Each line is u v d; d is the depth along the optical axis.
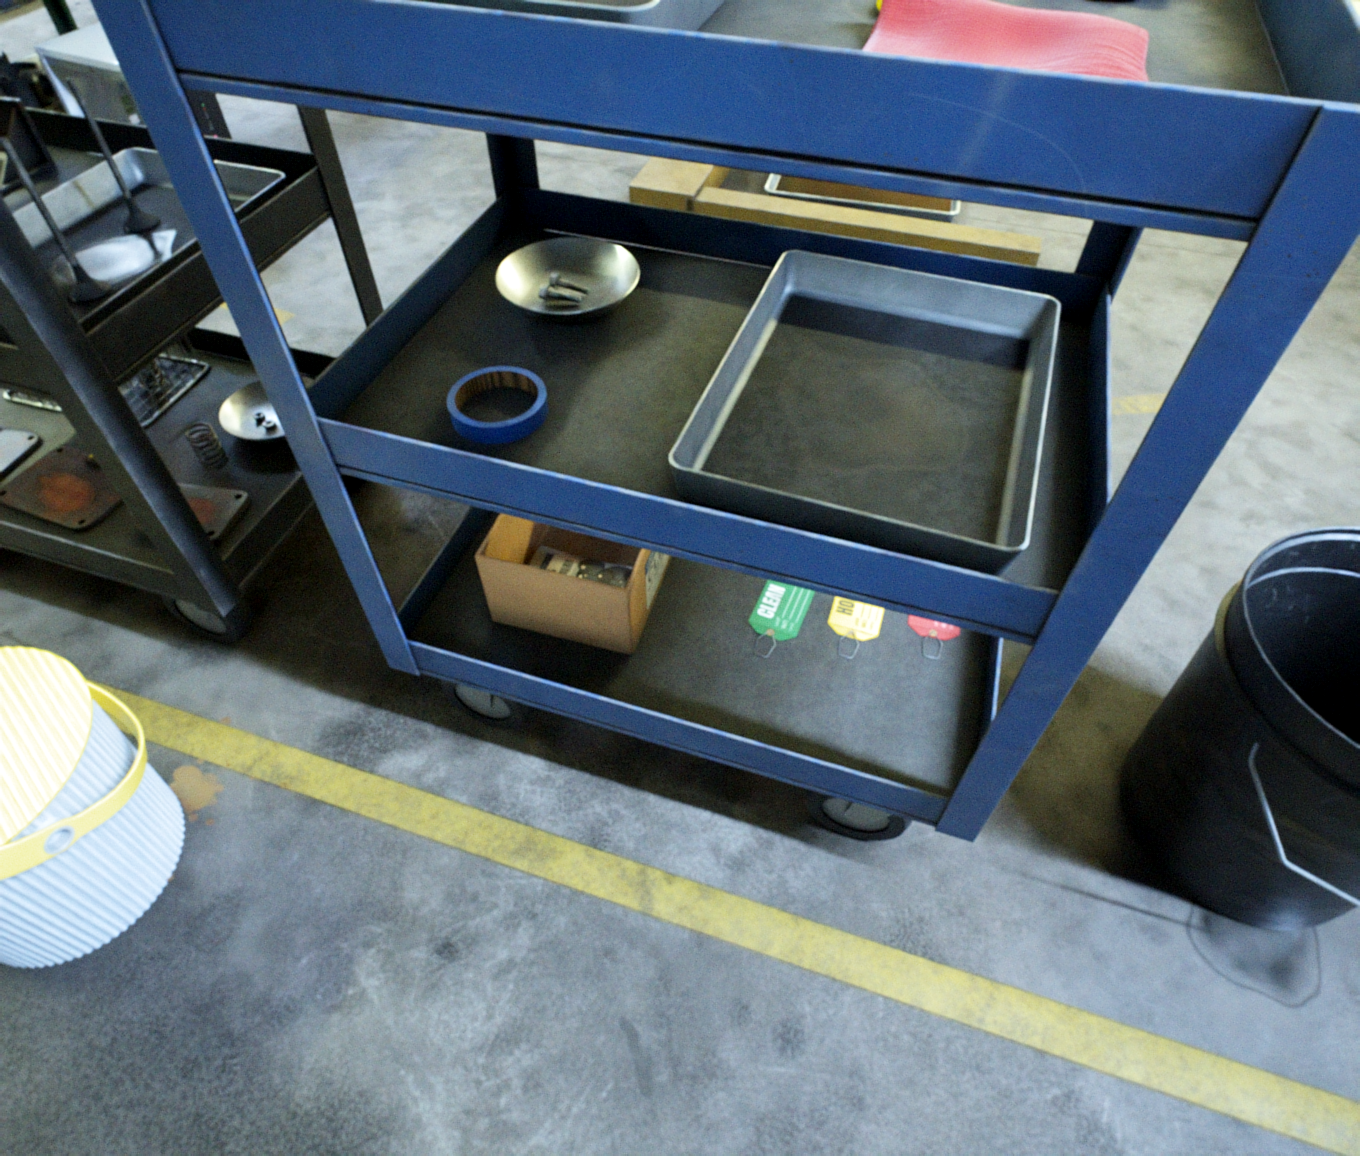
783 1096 0.846
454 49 0.446
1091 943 0.942
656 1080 0.855
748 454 0.751
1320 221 0.374
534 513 0.711
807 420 0.782
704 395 0.740
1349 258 1.911
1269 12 0.550
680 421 0.786
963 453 0.752
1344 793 0.736
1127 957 0.932
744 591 1.063
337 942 0.942
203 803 1.049
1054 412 0.794
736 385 0.813
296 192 1.003
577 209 0.990
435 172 2.203
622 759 1.090
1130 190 0.392
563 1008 0.898
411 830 1.027
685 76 0.419
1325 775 0.746
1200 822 0.904
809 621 1.031
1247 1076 0.854
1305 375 1.628
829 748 0.918
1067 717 1.131
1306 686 1.023
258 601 1.262
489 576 0.962
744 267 0.966
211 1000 0.903
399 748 1.101
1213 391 0.444
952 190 0.417
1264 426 1.526
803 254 0.903
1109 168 0.389
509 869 0.996
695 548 0.674
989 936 0.947
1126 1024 0.889
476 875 0.991
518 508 0.711
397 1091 0.848
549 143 2.319
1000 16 0.513
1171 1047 0.873
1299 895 0.874
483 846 1.011
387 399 0.808
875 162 0.419
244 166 1.051
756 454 0.751
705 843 1.018
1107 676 1.174
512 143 0.961
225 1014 0.894
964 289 0.867
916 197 2.104
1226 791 0.854
